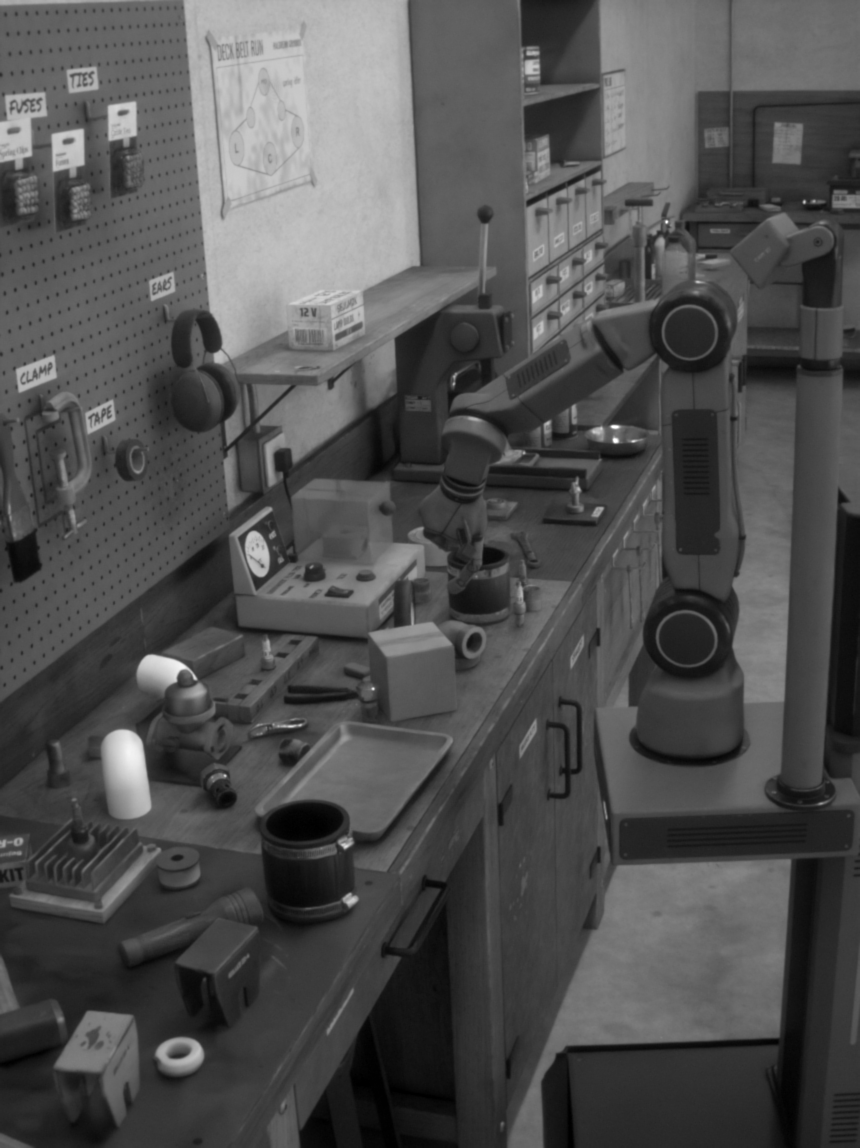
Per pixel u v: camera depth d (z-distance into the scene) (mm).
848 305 7846
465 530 2011
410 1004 2530
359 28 3203
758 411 7222
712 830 1858
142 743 2058
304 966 1638
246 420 2810
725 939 3168
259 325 2834
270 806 1951
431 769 2011
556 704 2676
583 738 2926
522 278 3625
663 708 1950
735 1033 2868
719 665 1919
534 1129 2644
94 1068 1360
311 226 3036
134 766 1954
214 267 2636
